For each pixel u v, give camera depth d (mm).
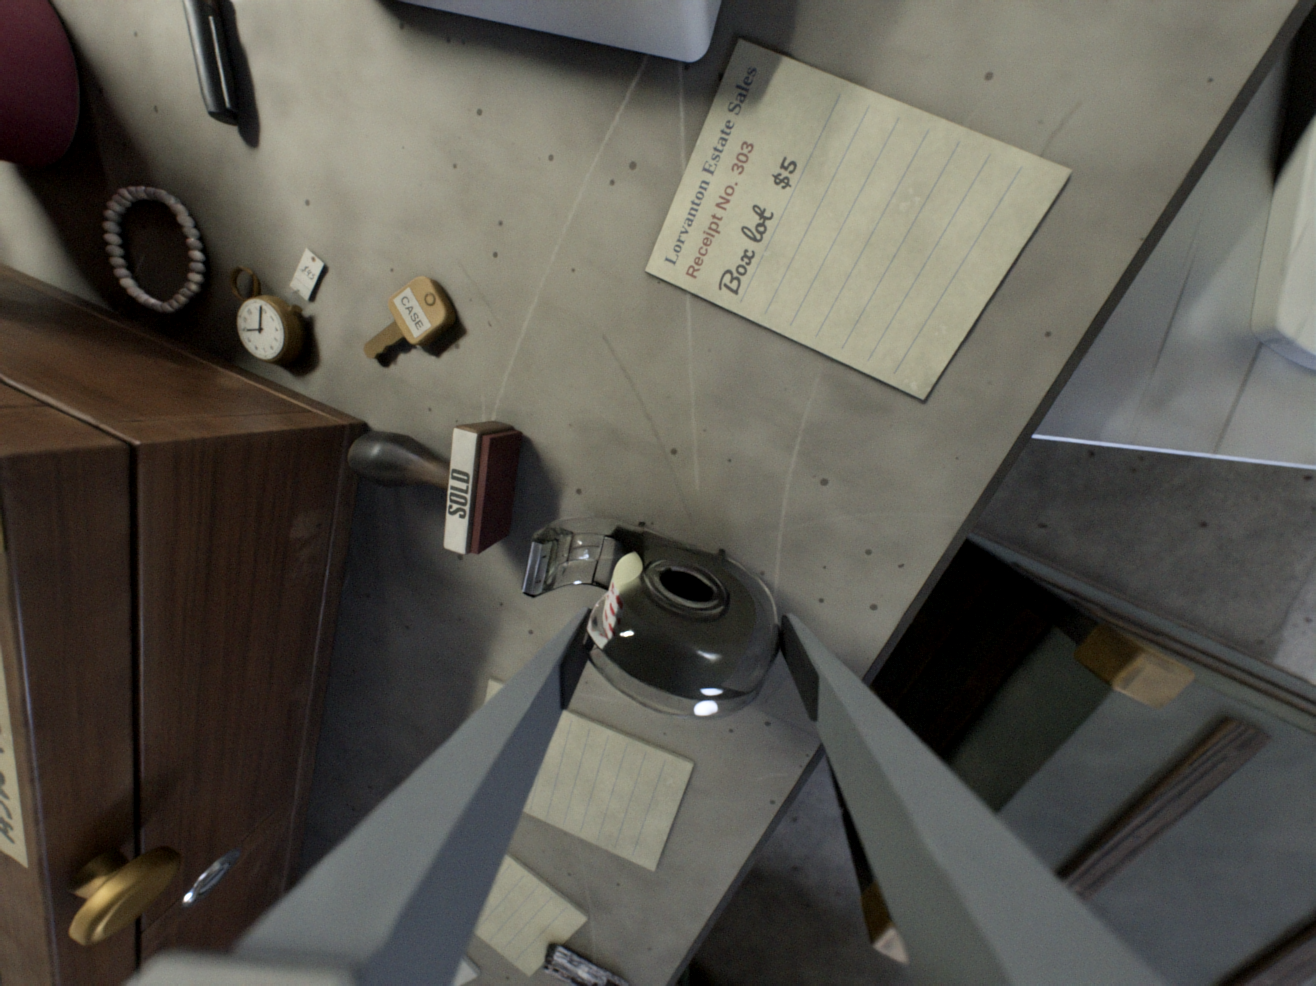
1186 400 176
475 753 69
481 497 159
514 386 175
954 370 140
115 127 189
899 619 162
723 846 203
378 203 170
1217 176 160
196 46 160
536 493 183
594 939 236
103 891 142
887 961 1097
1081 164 122
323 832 269
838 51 128
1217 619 776
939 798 61
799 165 135
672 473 168
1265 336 165
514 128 153
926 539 153
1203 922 389
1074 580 718
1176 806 366
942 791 62
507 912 244
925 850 54
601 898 228
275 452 157
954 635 561
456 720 223
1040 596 464
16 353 141
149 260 201
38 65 174
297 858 275
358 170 169
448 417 185
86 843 147
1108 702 366
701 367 157
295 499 173
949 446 145
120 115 187
